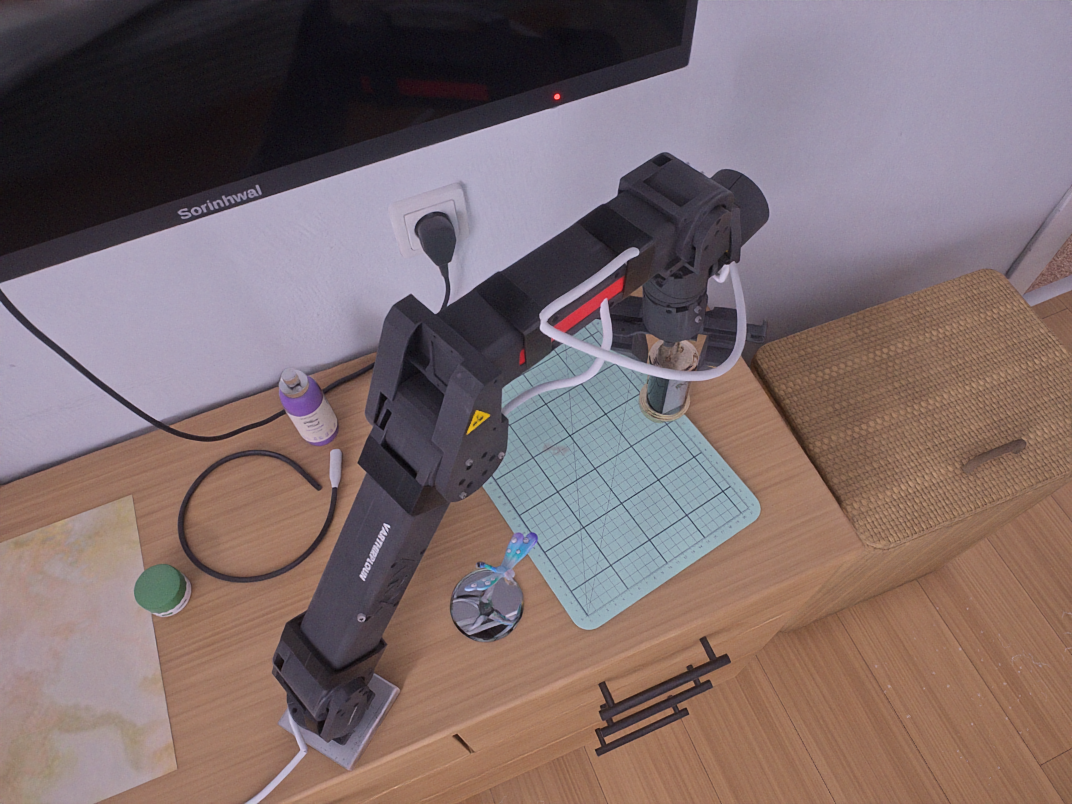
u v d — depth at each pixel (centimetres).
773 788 141.9
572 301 51.0
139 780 73.1
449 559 83.1
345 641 60.0
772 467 87.1
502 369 49.6
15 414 83.7
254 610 81.1
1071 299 194.0
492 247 92.3
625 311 75.3
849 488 106.6
